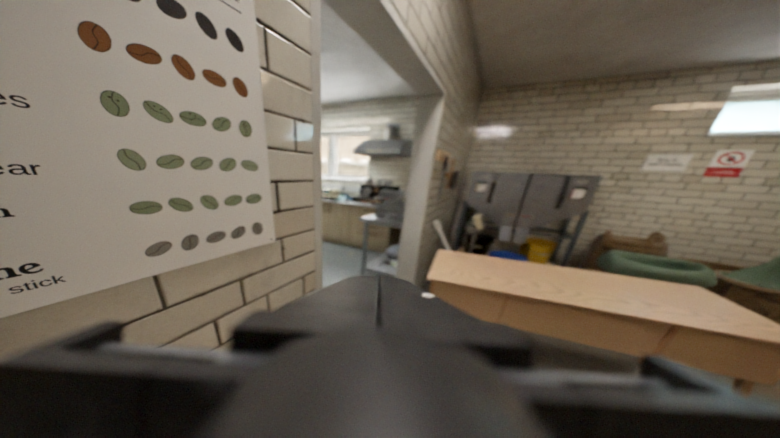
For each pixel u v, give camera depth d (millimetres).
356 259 3086
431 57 1113
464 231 3268
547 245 2737
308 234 657
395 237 3418
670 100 2104
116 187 299
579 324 1110
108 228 302
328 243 3704
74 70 250
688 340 977
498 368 54
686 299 1160
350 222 3378
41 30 228
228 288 481
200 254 409
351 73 2411
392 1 731
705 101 2022
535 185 2323
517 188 2398
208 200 399
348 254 3257
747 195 2079
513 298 1176
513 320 1214
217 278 455
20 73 224
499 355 55
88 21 250
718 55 1776
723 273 1812
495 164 2854
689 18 1399
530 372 54
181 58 323
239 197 446
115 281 321
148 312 370
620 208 2477
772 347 893
